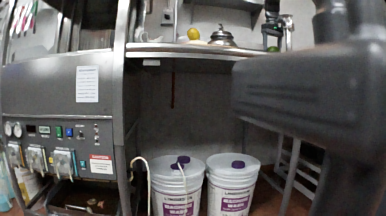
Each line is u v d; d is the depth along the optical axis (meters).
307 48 0.152
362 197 0.184
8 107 0.542
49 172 0.612
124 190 0.666
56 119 0.599
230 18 1.462
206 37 1.411
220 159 1.146
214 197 1.036
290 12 1.536
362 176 0.189
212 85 1.503
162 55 0.659
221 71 1.223
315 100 0.137
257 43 1.476
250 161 1.105
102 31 1.141
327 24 0.246
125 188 0.668
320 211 0.251
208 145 1.553
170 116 1.481
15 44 1.162
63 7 1.036
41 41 1.227
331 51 0.118
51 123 0.597
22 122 0.570
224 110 1.540
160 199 0.937
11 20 0.507
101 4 1.111
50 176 1.356
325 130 0.127
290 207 1.150
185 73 1.461
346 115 0.105
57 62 0.571
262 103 0.217
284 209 0.871
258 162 1.075
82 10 1.072
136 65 0.919
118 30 0.595
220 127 1.551
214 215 1.049
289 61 0.170
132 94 0.870
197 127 1.523
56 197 0.729
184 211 0.896
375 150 0.080
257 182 1.595
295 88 0.161
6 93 0.533
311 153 1.175
